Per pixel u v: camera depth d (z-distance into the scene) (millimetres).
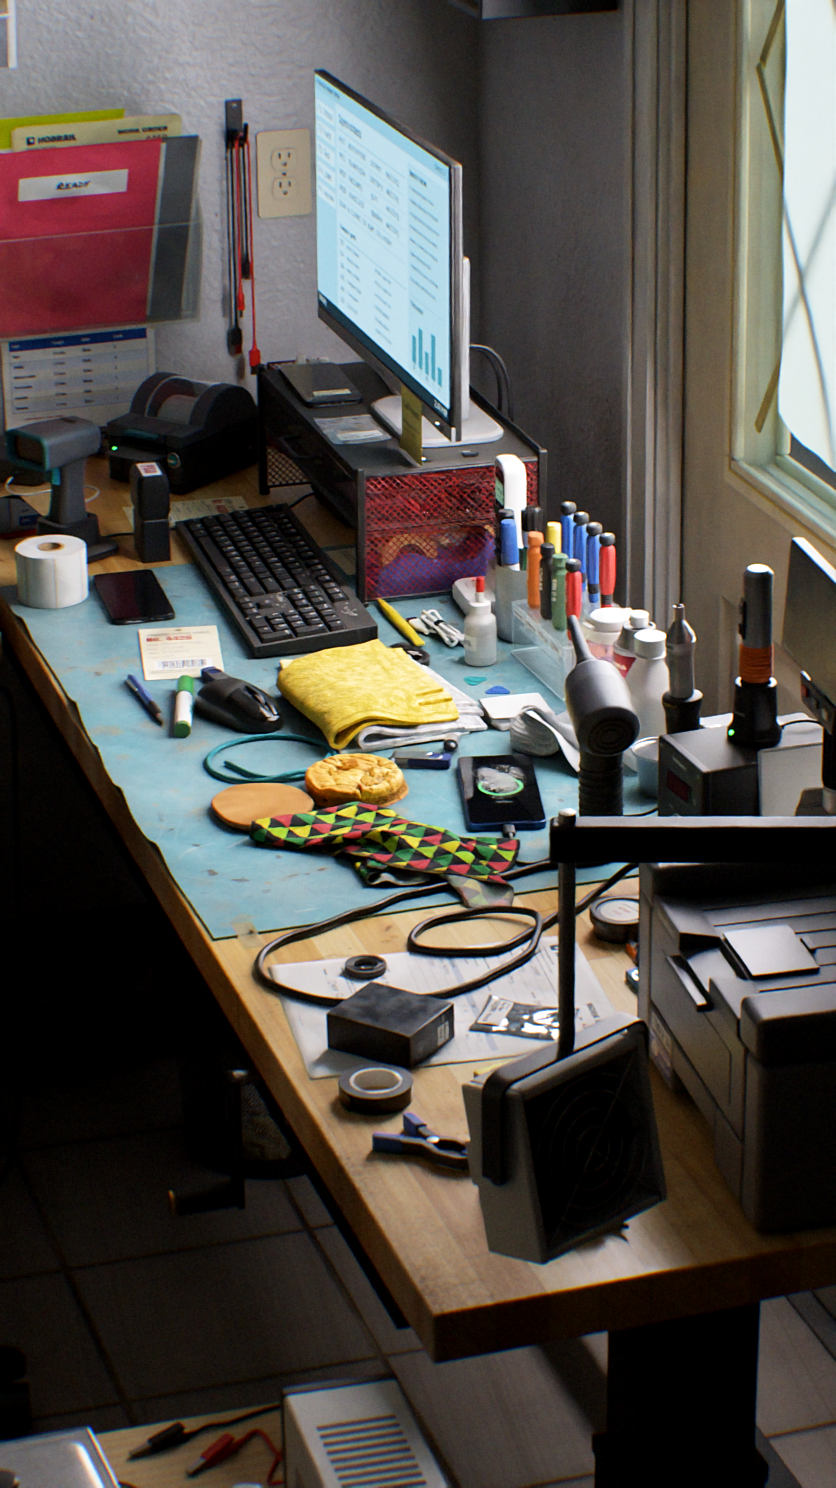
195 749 3506
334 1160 2738
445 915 3129
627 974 3014
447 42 4491
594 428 4262
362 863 3227
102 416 4513
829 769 2924
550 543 3653
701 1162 2719
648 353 4019
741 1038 2600
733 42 3719
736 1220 2634
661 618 4143
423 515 3898
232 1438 2703
